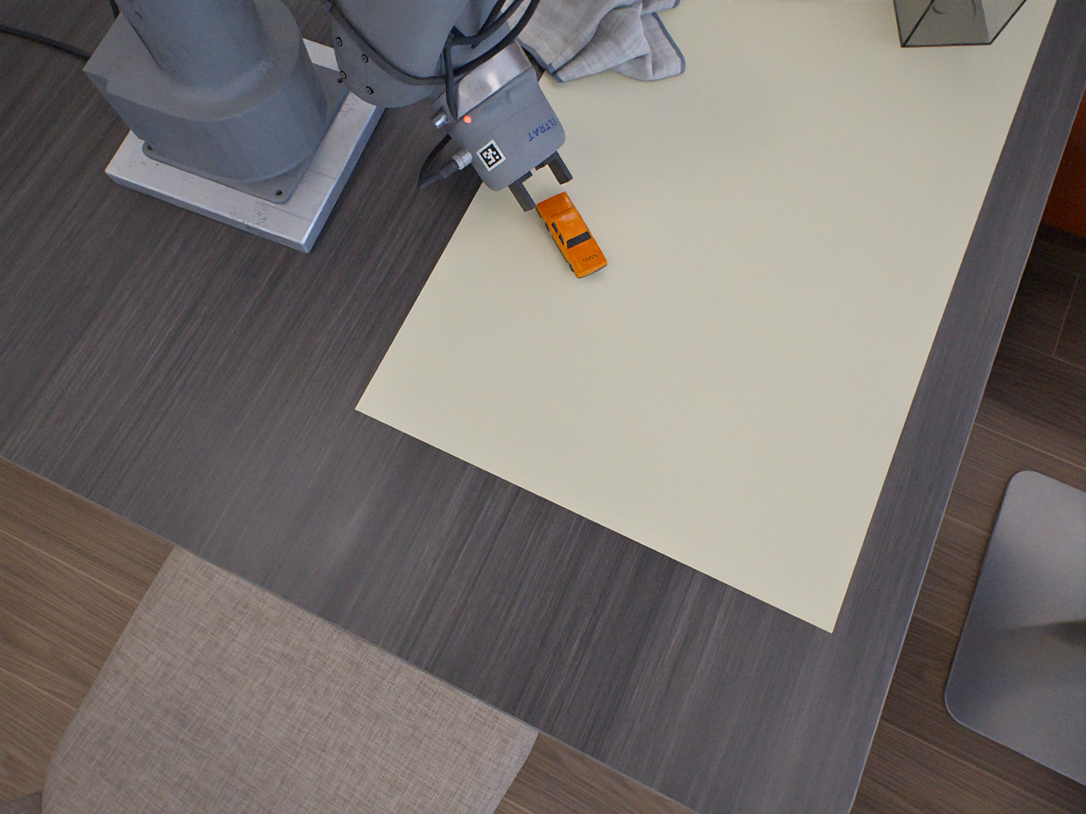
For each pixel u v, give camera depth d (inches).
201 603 30.71
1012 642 47.16
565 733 18.95
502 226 23.10
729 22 25.23
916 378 21.56
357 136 23.28
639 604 19.84
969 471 50.73
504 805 45.12
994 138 23.82
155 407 21.53
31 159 23.94
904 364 21.69
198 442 21.22
